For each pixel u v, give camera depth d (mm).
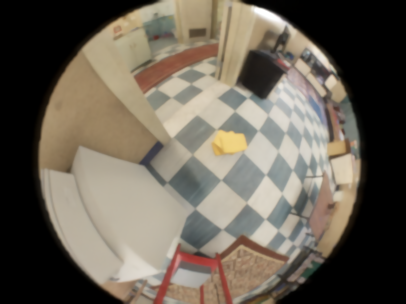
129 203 273
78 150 171
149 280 481
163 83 977
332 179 702
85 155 194
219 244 653
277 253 566
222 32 347
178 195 742
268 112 897
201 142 821
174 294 405
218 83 962
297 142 833
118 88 209
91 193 147
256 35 286
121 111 301
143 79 1019
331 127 766
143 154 660
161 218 357
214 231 682
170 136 804
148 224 263
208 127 848
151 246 185
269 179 759
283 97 975
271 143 824
